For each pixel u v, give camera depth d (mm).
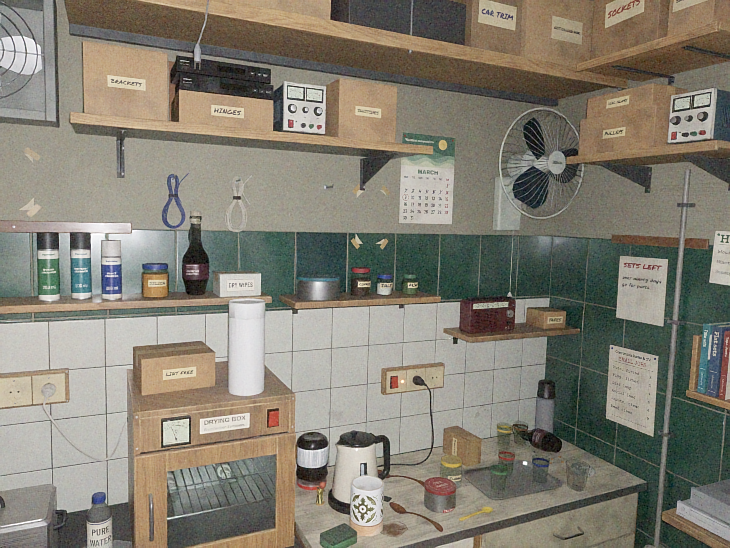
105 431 1727
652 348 2004
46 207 1602
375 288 2088
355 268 1916
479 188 2247
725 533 1531
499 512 1782
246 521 1657
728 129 1592
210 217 1803
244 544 1500
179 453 1401
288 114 1627
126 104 1426
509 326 2217
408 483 1959
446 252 2209
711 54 1631
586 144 1930
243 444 1471
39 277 1520
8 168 1553
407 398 2193
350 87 1682
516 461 2128
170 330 1780
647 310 2018
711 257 1804
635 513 2033
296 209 1925
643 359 2036
